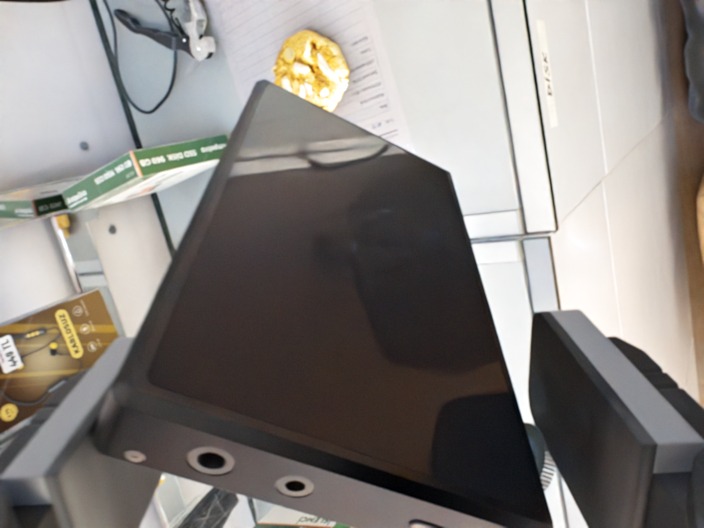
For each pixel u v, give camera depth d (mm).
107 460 73
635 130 664
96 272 535
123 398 62
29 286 505
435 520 75
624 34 633
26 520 61
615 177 567
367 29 386
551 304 380
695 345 1240
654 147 831
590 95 472
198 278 81
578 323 85
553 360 85
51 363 405
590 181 456
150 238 611
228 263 87
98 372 82
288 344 80
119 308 576
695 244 1175
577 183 420
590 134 465
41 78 523
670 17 1073
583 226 446
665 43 996
